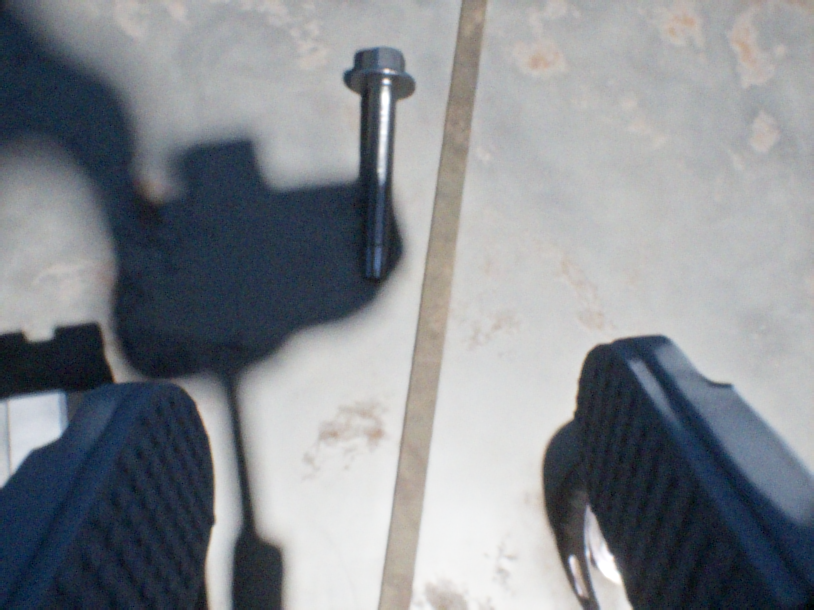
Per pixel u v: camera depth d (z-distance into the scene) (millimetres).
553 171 241
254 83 226
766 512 56
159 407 83
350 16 238
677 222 247
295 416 206
